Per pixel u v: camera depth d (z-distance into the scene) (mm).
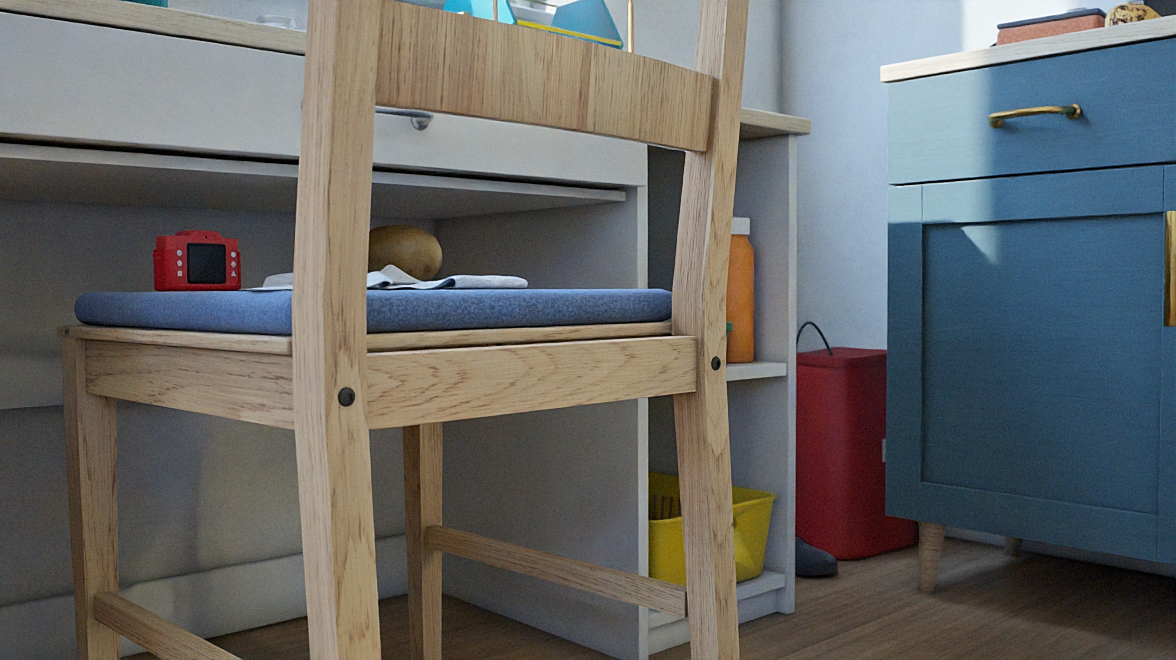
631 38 1465
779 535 1523
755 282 1542
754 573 1487
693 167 935
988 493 1488
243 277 1410
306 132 658
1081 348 1390
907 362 1579
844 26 2128
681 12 2033
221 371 761
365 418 675
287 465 1503
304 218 663
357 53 645
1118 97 1335
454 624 1481
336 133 642
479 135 1101
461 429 1583
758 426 1546
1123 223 1344
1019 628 1440
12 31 797
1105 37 1340
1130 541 1341
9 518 1256
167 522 1388
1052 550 1825
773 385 1523
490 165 1112
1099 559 1763
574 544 1396
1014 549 1823
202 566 1422
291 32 956
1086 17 1622
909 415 1579
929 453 1565
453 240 1583
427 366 722
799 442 1862
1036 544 1846
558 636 1428
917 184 1580
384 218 1555
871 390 1838
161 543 1383
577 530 1390
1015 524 1459
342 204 652
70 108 828
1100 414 1374
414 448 1238
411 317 757
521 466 1476
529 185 1197
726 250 946
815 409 1830
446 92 702
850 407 1816
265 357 715
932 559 1616
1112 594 1592
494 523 1528
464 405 746
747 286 1494
